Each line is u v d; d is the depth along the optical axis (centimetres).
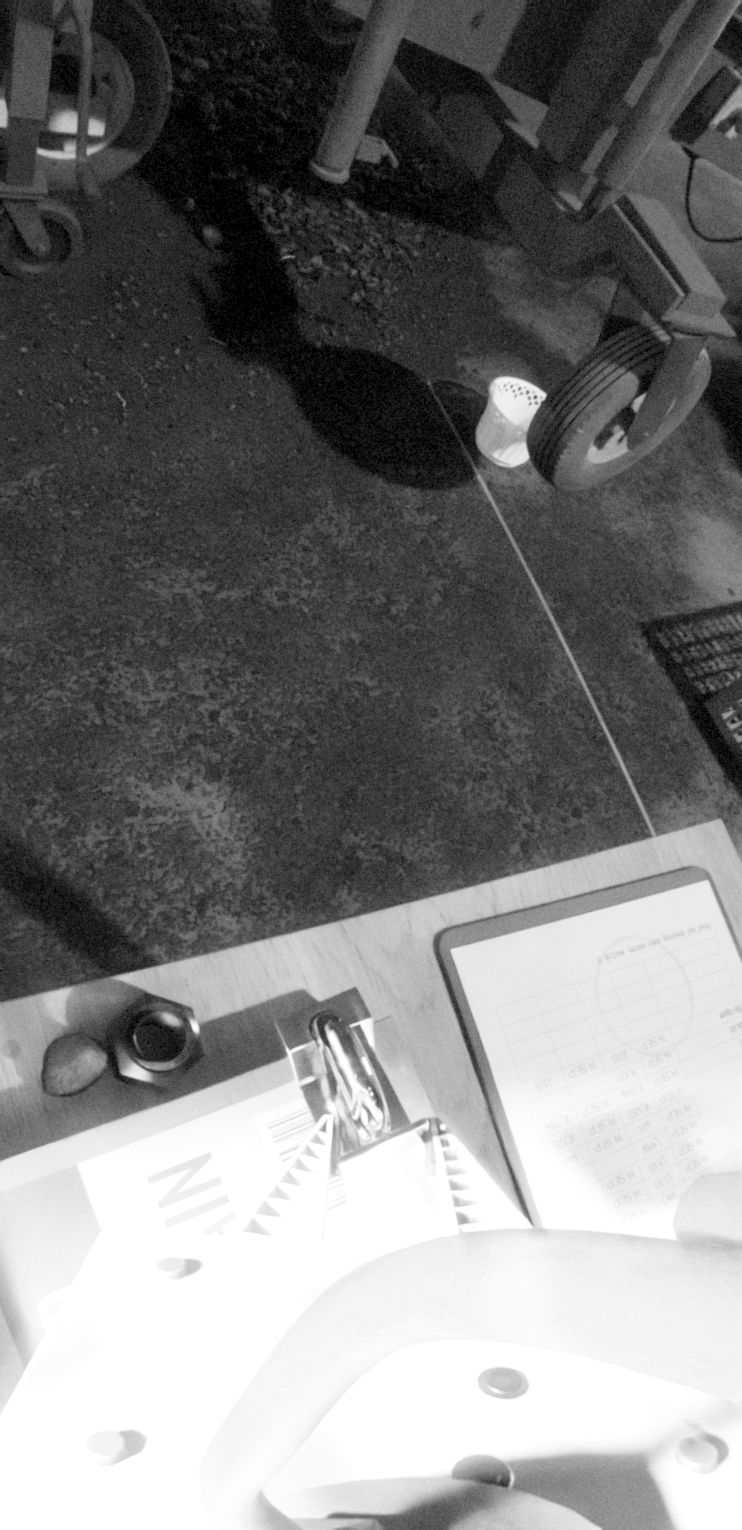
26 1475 10.6
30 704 146.9
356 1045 25.3
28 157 161.3
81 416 176.7
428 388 222.4
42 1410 11.9
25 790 140.5
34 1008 42.2
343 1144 27.8
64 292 191.4
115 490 172.2
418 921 51.8
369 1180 27.4
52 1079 39.3
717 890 61.4
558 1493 10.5
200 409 189.6
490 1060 49.2
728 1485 10.5
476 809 170.5
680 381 151.7
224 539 176.5
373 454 203.2
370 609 182.2
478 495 210.3
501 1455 11.3
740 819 196.4
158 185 222.8
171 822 147.3
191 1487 10.6
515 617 196.5
